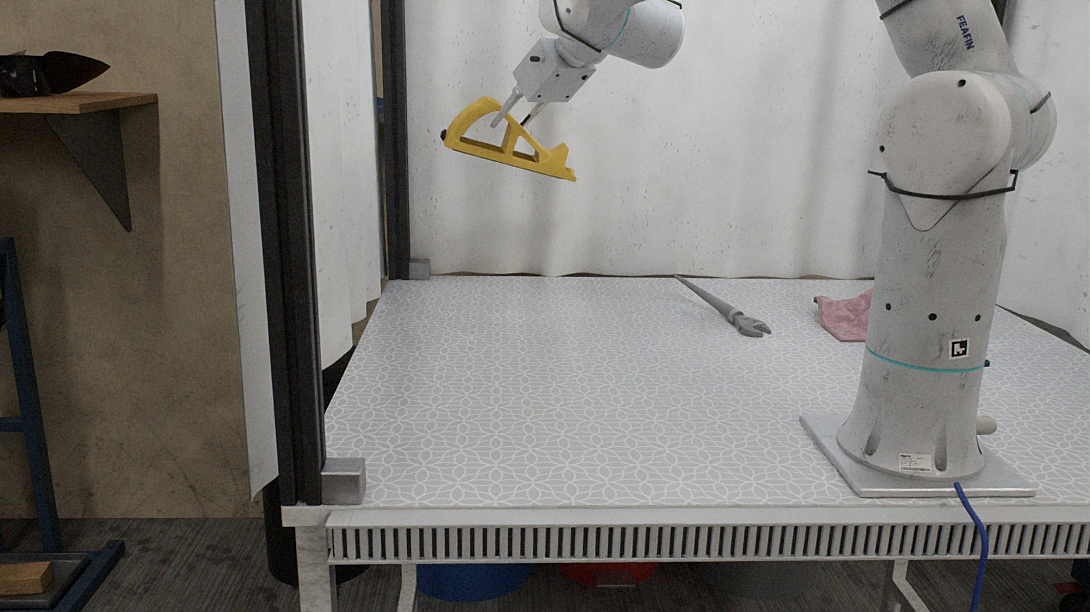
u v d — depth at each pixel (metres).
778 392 1.181
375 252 1.547
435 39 1.614
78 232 2.273
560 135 1.671
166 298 2.335
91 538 2.416
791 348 1.359
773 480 0.937
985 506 0.901
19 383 2.104
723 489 0.915
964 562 2.407
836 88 1.705
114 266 2.303
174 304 2.341
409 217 1.697
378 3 2.142
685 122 1.703
